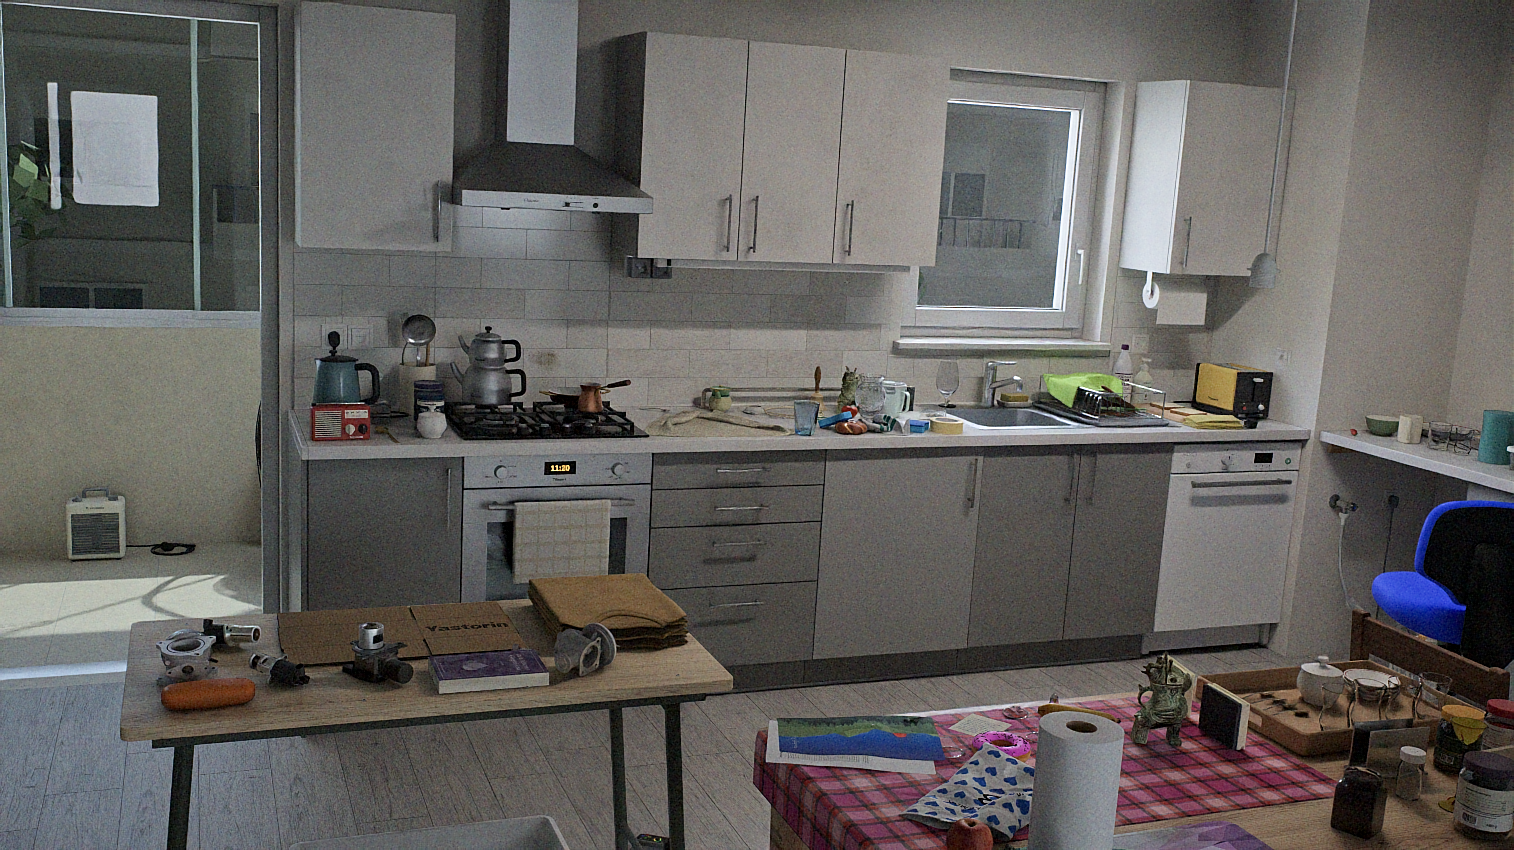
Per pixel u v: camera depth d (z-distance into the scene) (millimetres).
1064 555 5227
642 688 2818
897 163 4992
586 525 4482
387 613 3146
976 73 5532
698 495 4665
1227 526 5472
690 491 4652
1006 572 5150
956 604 5095
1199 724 2786
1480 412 5549
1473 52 5404
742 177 4799
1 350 5926
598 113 4917
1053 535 5193
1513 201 5398
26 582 5667
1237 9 5760
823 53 4819
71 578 5749
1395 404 5593
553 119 4668
